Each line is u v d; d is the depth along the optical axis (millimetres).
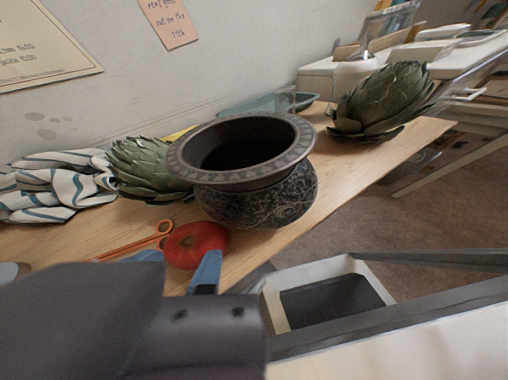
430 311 129
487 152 546
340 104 206
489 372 95
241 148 167
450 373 98
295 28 366
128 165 146
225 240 138
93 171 333
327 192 194
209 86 358
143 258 84
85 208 259
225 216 105
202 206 118
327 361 110
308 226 167
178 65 299
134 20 232
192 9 255
